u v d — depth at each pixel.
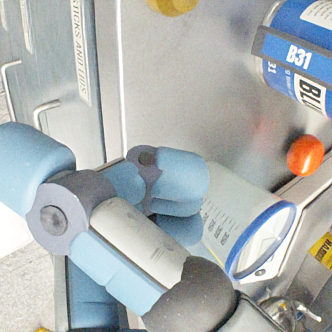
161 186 0.095
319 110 0.289
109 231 0.058
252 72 0.322
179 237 0.115
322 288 0.928
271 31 0.225
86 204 0.059
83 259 0.059
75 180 0.062
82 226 0.058
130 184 0.089
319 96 0.271
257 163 0.425
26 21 0.428
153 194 0.097
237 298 0.063
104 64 0.245
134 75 0.241
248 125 0.366
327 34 0.247
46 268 1.623
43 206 0.060
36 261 1.554
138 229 0.061
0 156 0.060
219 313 0.055
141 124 0.271
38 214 0.060
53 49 0.370
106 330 0.063
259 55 0.237
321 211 0.531
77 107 0.366
